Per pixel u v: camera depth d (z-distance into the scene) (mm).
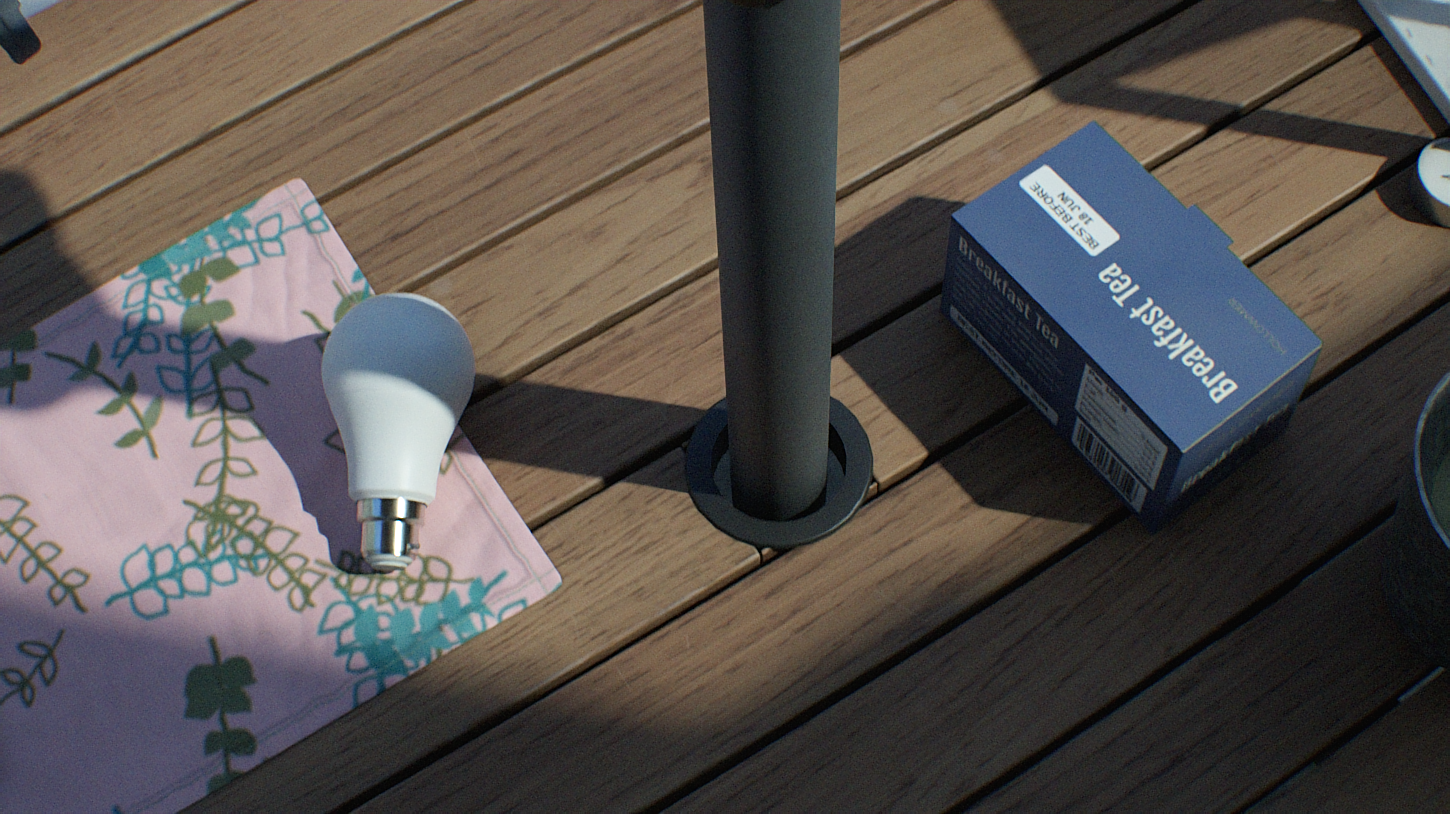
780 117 573
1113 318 746
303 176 878
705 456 802
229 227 865
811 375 710
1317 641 755
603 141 880
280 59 911
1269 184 858
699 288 842
